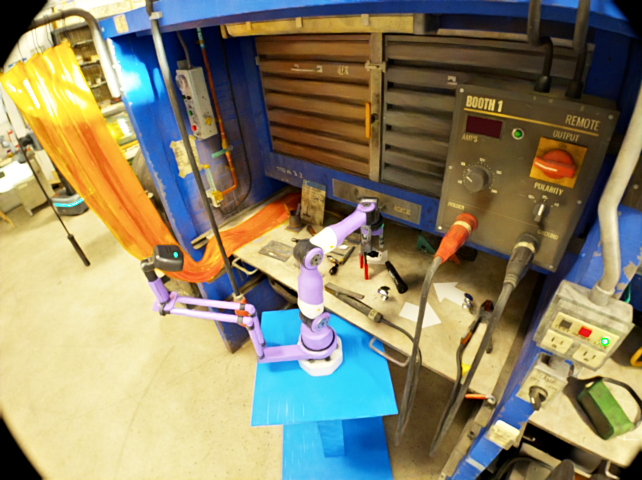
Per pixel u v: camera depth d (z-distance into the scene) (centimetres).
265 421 89.8
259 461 155.4
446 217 69.4
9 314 242.8
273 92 146.7
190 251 154.8
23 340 220.5
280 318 119.6
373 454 154.4
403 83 106.6
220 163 151.4
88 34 402.7
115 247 311.9
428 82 97.3
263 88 143.5
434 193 117.2
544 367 51.5
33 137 313.7
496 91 50.4
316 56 122.1
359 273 130.0
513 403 65.5
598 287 39.8
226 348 211.8
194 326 227.9
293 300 190.6
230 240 153.6
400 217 130.3
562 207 52.9
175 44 115.1
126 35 100.3
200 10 62.9
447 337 103.5
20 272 288.9
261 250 144.4
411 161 116.0
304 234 153.8
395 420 168.5
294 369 102.7
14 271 290.8
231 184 160.8
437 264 57.0
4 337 222.3
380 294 120.3
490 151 56.2
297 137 146.5
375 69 104.6
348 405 92.3
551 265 59.4
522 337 99.6
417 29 58.2
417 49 93.8
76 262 296.3
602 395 75.6
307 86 127.6
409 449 156.0
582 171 48.0
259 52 133.6
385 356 100.5
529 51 76.4
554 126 47.5
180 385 191.3
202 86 121.4
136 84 109.6
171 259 76.8
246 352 208.5
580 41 28.9
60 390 187.7
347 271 131.4
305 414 90.9
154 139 122.6
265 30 81.6
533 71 78.1
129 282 269.1
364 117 118.9
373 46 100.6
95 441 162.4
